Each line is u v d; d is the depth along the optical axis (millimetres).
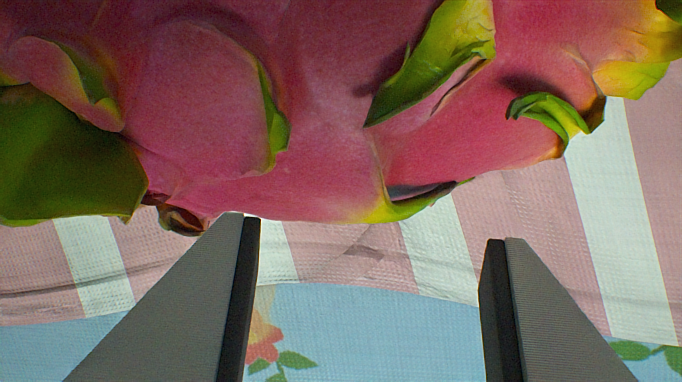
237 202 173
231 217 131
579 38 179
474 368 284
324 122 161
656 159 241
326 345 291
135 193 152
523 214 255
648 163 242
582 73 181
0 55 149
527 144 186
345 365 293
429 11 158
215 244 126
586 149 243
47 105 154
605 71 206
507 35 168
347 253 272
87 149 156
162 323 114
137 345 111
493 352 122
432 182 182
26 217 147
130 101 154
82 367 107
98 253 290
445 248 265
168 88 153
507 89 172
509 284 127
